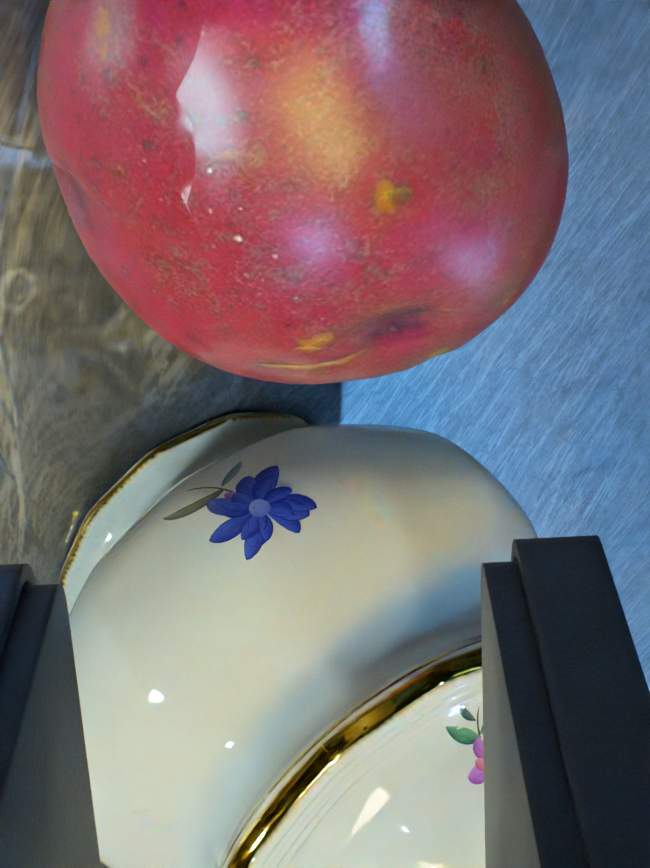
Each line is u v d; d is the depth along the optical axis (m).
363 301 0.238
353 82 0.220
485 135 0.231
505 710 0.095
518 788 0.089
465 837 0.288
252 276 0.234
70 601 0.346
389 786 0.286
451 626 0.302
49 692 0.101
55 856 0.101
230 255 0.232
